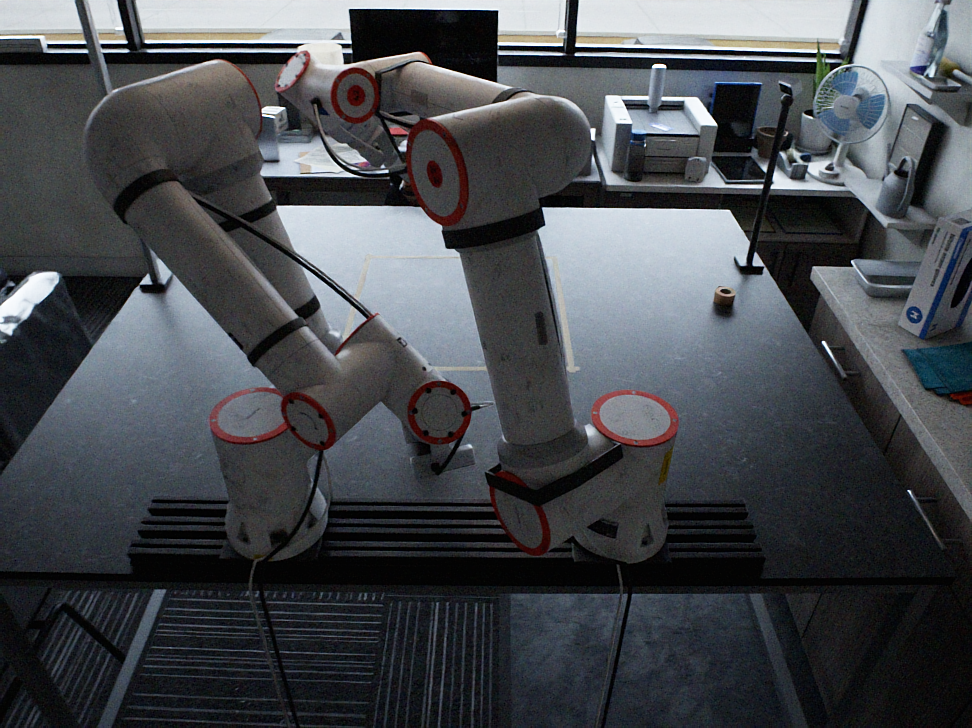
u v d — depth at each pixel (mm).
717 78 2950
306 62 1148
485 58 2774
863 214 2726
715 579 1093
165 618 2017
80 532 1149
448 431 926
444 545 1100
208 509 1153
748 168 2748
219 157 936
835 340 1715
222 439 960
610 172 2730
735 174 2698
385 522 1135
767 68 2911
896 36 2565
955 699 1229
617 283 1791
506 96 950
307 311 1048
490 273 839
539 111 829
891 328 1549
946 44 2114
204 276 844
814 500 1220
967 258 1421
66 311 2497
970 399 1347
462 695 1849
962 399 1349
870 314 1593
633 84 2972
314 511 1086
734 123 2859
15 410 2208
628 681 1879
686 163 2693
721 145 2902
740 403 1424
